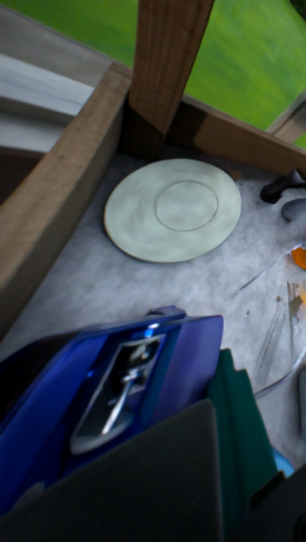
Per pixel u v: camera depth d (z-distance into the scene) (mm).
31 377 107
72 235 195
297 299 331
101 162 179
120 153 248
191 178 291
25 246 116
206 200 293
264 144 329
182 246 241
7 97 293
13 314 148
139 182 241
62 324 174
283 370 270
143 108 192
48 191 129
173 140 285
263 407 240
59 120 329
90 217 207
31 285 150
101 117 165
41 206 124
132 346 86
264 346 265
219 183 319
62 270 184
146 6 128
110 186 227
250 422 72
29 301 170
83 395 94
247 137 304
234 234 301
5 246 113
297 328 309
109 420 79
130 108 190
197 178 297
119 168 240
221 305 248
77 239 196
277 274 324
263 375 252
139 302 203
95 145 153
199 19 135
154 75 165
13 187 437
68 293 181
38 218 122
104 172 213
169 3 128
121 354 130
